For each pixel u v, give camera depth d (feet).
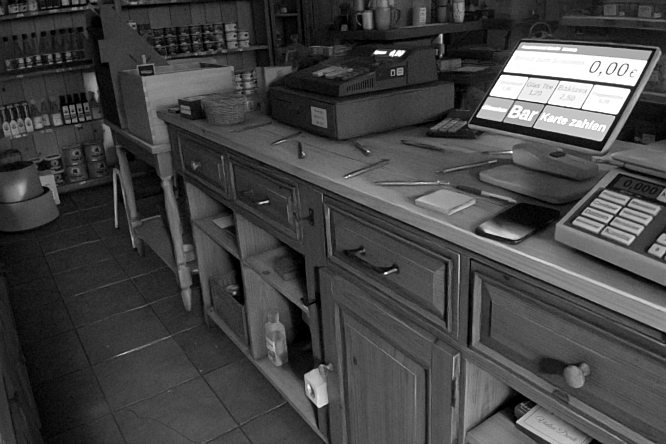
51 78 13.847
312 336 4.826
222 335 7.441
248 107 6.427
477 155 4.106
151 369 6.823
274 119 5.751
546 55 3.403
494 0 24.313
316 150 4.549
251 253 5.905
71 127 13.596
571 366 2.391
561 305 2.493
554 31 26.322
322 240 4.236
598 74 3.051
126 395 6.371
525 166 3.521
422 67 5.159
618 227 2.280
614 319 2.277
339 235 3.950
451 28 11.070
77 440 5.677
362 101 4.728
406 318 3.528
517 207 2.986
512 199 3.125
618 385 2.301
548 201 3.076
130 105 7.620
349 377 4.270
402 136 4.830
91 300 8.581
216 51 15.211
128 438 5.701
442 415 3.361
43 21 13.371
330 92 4.882
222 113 5.637
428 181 3.516
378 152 4.369
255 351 6.288
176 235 7.645
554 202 3.052
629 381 2.250
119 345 7.362
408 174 3.768
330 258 4.155
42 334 7.700
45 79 13.769
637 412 2.244
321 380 4.735
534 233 2.724
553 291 2.512
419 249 3.225
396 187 3.520
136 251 10.268
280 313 6.352
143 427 5.854
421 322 3.423
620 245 2.220
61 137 14.362
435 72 5.259
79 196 13.662
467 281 2.977
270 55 16.153
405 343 3.506
